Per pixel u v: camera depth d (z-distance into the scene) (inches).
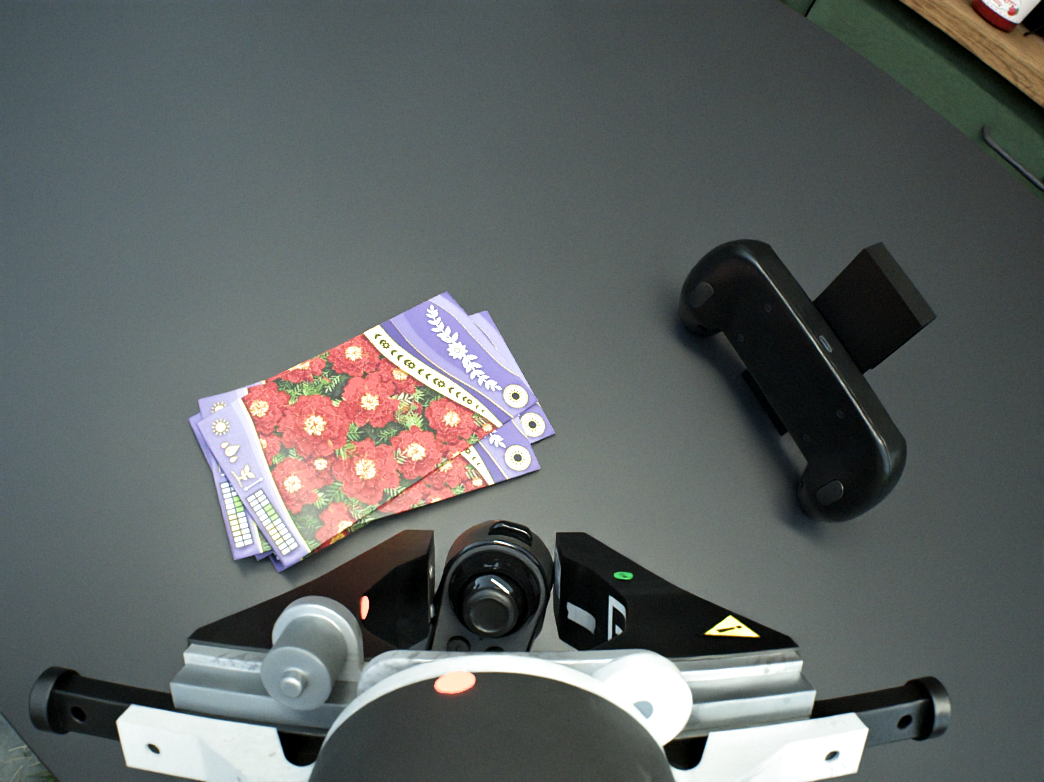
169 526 9.75
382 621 5.84
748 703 3.92
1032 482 14.09
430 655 3.57
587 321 13.38
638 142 16.56
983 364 15.68
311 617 4.05
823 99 20.25
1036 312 17.69
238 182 13.36
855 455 10.35
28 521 9.11
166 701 3.85
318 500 9.86
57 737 7.70
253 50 15.66
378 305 12.57
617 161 16.00
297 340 11.86
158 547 9.54
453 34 17.45
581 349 13.02
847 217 17.13
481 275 13.40
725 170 16.80
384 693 3.17
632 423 12.45
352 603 5.21
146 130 13.63
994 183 21.09
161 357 11.10
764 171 17.20
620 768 2.54
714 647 4.51
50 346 10.66
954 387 14.94
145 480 10.00
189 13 16.14
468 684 2.99
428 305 12.42
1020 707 10.98
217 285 12.05
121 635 8.72
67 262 11.56
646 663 3.42
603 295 13.79
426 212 13.93
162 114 13.97
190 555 9.62
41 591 8.66
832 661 10.86
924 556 12.34
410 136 14.99
